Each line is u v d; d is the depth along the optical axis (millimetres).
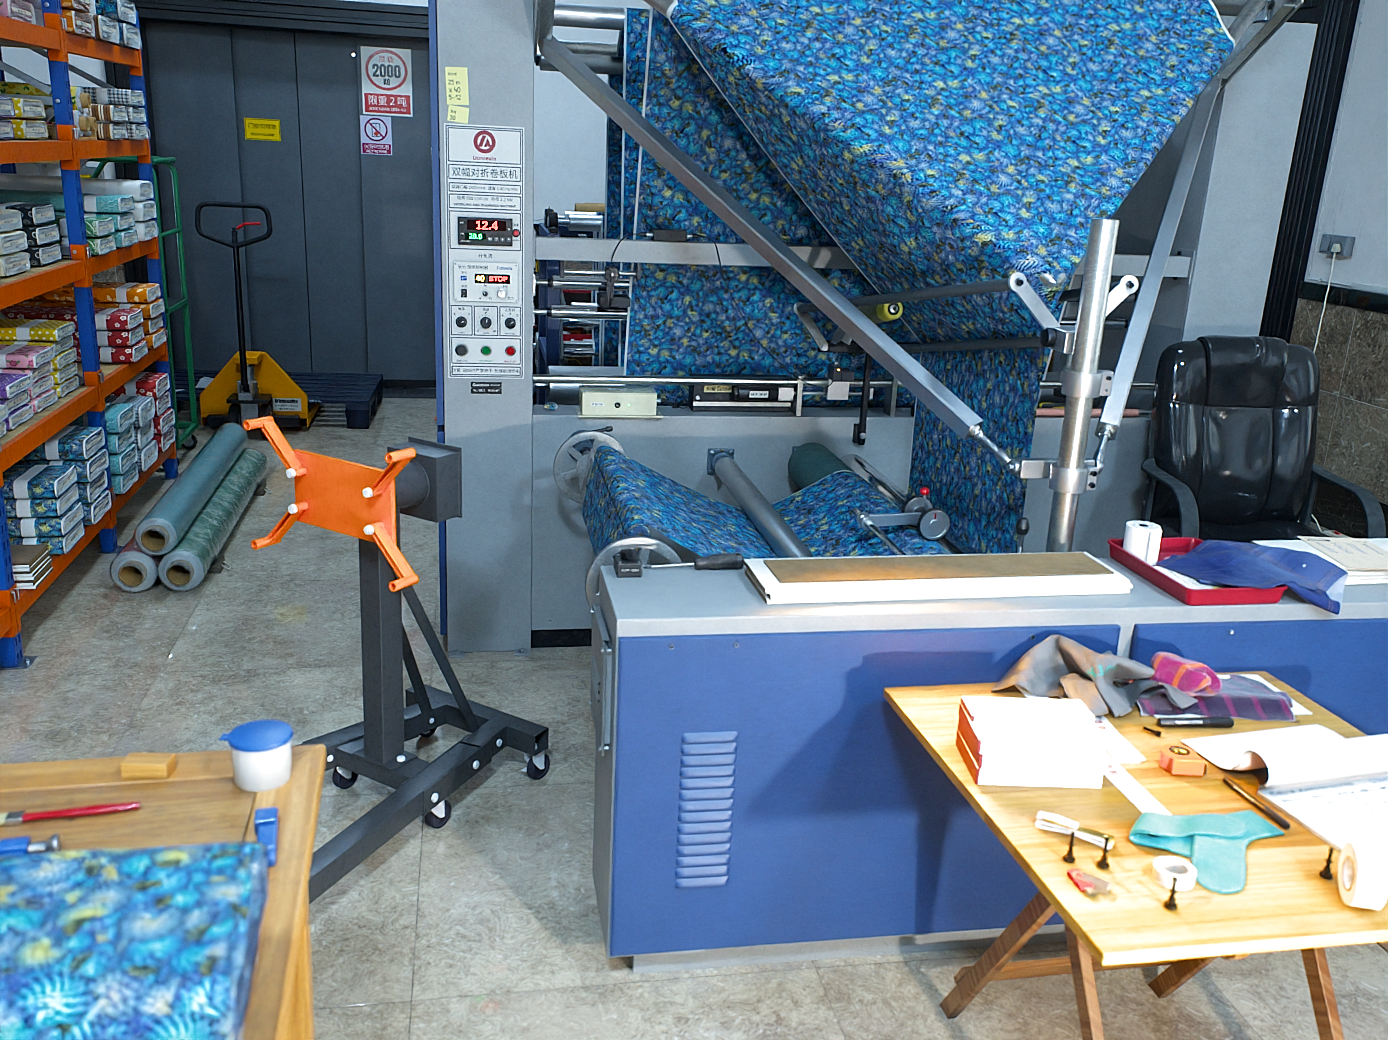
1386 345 5450
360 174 7612
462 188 3551
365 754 2983
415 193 7662
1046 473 2689
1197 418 3903
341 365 7926
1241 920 1612
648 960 2475
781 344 4135
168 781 1591
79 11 4438
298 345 7843
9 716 3423
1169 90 3152
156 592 4358
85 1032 883
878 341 2849
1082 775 1925
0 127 3811
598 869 2545
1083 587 2424
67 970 910
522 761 3296
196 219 6080
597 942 2570
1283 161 3976
